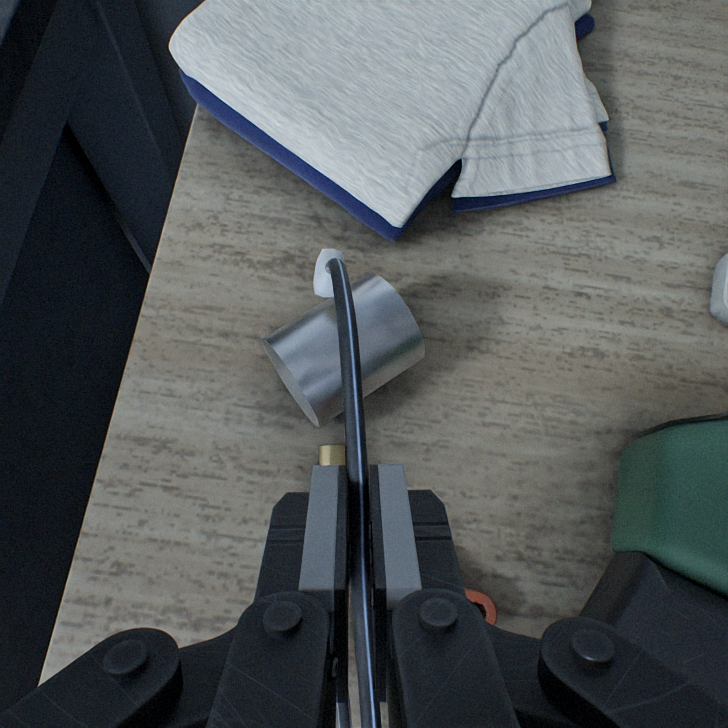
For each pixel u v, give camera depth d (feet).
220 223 0.823
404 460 0.737
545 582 0.703
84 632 0.655
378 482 0.373
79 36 1.225
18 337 1.594
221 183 0.842
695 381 0.795
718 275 0.833
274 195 0.842
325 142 0.746
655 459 0.639
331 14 0.804
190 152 0.855
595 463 0.751
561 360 0.792
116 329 2.225
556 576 0.706
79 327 1.931
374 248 0.826
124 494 0.703
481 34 0.809
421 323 0.796
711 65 0.969
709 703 0.227
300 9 0.802
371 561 0.332
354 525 0.385
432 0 0.823
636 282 0.836
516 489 0.735
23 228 1.126
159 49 1.679
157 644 0.255
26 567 1.811
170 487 0.709
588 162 0.850
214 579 0.681
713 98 0.948
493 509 0.725
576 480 0.743
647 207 0.876
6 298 1.516
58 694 0.233
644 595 0.590
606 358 0.797
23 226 1.125
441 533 0.348
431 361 0.780
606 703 0.228
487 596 0.662
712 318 0.826
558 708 0.244
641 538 0.628
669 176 0.895
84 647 0.651
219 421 0.737
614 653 0.249
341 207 0.843
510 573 0.703
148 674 0.241
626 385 0.787
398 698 0.268
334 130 0.746
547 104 0.840
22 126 1.078
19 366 1.618
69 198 1.753
